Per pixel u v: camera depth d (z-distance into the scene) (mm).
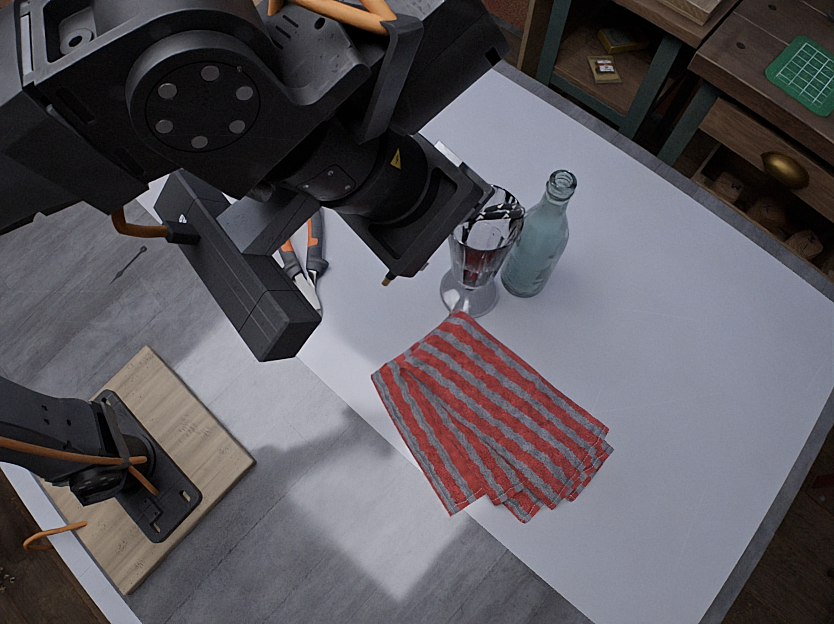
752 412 576
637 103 1059
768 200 1189
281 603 512
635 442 568
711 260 652
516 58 1855
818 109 746
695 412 578
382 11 161
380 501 550
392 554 530
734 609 1167
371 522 542
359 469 563
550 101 755
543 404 561
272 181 220
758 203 1197
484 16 184
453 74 201
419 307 633
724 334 613
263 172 192
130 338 624
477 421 547
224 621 504
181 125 155
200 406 576
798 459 554
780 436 564
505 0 1984
